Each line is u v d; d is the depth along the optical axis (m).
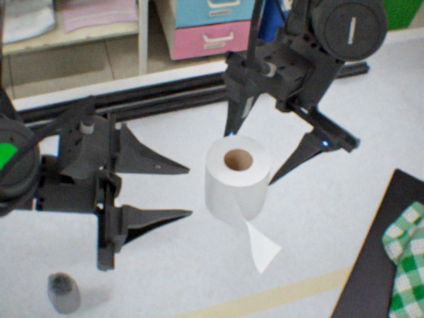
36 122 1.000
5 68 2.219
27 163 0.461
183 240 0.906
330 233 0.938
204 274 0.878
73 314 0.822
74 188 0.527
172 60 2.324
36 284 0.840
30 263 0.858
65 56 2.282
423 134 1.073
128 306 0.838
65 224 0.900
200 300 0.854
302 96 0.561
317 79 0.555
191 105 1.044
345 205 0.970
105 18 1.944
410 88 1.135
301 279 0.888
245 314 0.848
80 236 0.891
